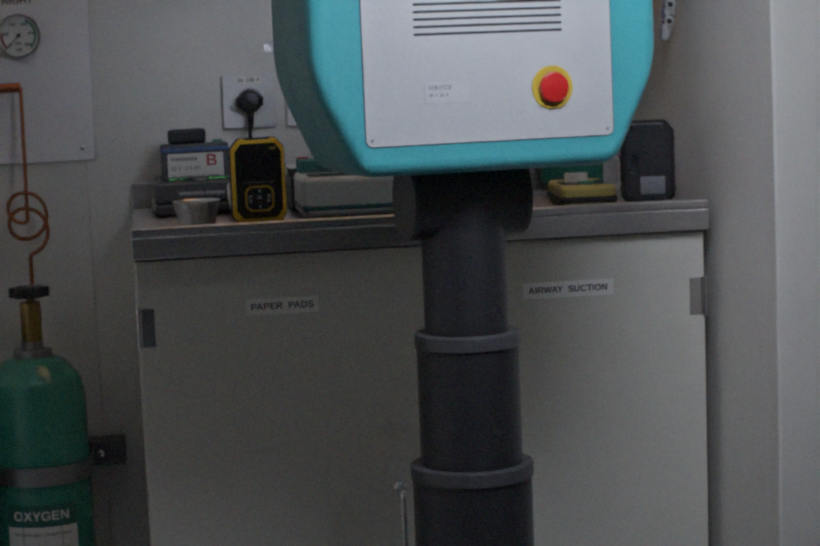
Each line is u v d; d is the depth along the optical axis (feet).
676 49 9.078
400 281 8.469
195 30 9.843
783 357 7.714
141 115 9.859
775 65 7.566
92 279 9.926
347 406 8.505
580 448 8.667
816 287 7.698
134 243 8.232
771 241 7.716
